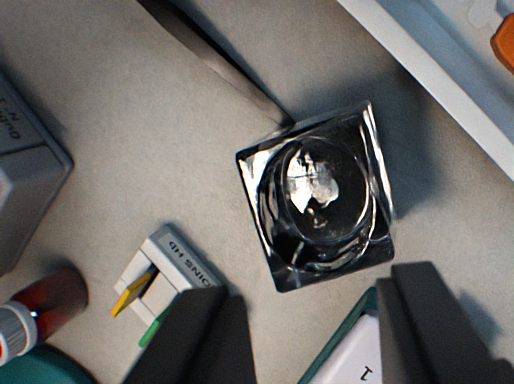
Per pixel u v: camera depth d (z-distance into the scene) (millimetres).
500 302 243
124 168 229
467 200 228
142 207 235
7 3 204
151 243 217
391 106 216
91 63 213
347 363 214
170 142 224
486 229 232
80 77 215
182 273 223
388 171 225
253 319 251
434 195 228
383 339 59
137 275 223
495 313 245
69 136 224
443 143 220
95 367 265
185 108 219
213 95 217
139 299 227
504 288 240
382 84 213
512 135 201
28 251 245
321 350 247
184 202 233
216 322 52
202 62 212
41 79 215
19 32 208
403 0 196
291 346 255
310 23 206
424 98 214
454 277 240
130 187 232
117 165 228
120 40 209
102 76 215
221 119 220
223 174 228
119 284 224
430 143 220
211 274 242
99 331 258
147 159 227
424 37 197
